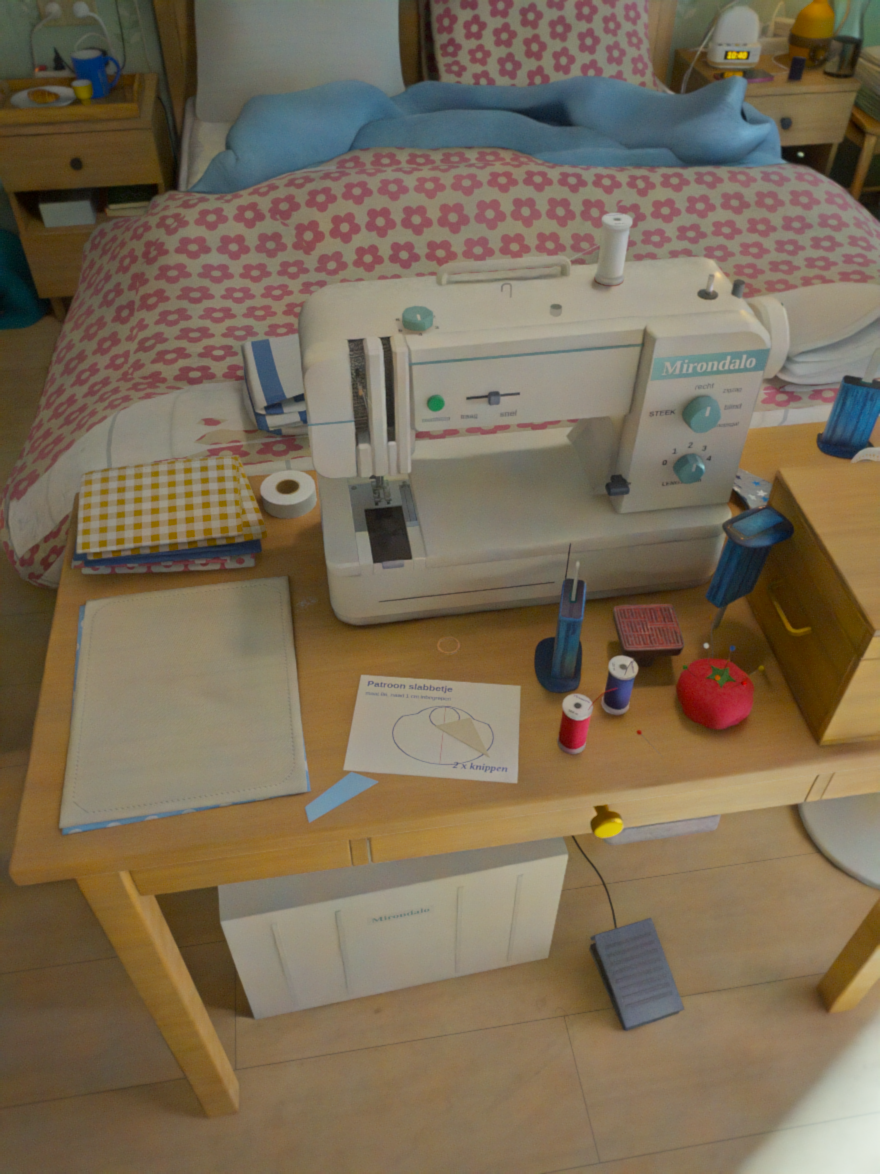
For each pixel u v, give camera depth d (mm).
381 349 743
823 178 1957
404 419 787
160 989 977
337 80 2381
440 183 1825
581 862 1553
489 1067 1330
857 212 1914
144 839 756
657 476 865
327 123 2136
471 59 2418
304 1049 1346
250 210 1807
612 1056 1341
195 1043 1090
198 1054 1115
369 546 865
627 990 1368
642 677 875
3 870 1541
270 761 804
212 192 2050
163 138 2625
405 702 853
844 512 809
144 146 2428
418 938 1298
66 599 944
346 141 2157
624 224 774
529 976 1421
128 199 2610
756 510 844
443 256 1785
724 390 807
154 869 830
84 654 888
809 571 811
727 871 1543
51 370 1734
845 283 1471
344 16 2333
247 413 1319
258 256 1774
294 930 1206
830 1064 1334
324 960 1285
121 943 894
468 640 907
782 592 864
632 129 2137
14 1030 1364
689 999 1397
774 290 1718
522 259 807
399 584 875
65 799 777
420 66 2708
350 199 1804
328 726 835
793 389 1366
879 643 726
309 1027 1368
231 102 2430
